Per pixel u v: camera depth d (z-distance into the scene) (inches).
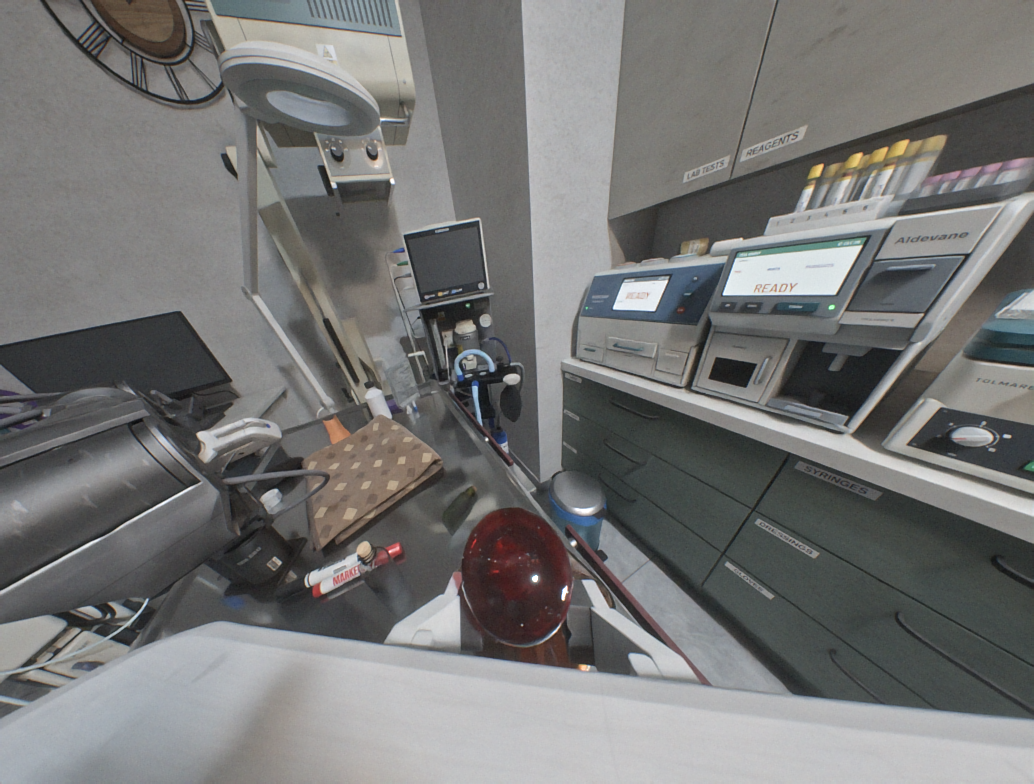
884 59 16.08
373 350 57.80
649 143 29.68
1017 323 12.65
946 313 14.49
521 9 23.82
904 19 15.09
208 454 14.80
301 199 42.53
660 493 35.61
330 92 13.18
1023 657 14.29
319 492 19.06
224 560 12.75
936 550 16.05
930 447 15.47
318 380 55.22
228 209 39.33
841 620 21.68
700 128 25.30
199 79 33.33
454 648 3.07
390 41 21.71
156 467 4.98
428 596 12.11
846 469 18.19
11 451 4.52
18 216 31.44
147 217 36.13
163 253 38.19
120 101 31.40
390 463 20.64
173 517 5.35
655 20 25.51
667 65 25.89
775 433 21.30
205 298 42.24
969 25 13.60
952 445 14.81
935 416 15.22
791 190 28.61
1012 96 17.13
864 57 16.66
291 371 52.24
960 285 12.82
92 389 9.12
